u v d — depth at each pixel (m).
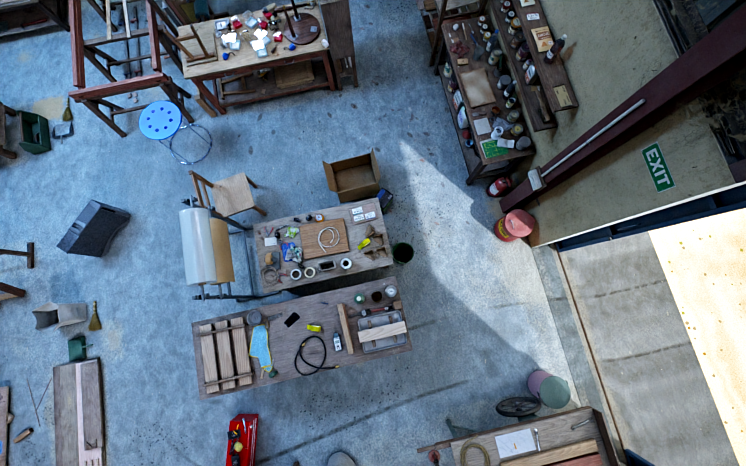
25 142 4.254
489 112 3.645
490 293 4.054
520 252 4.144
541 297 4.035
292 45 3.736
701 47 1.562
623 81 2.284
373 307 3.286
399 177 4.357
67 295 4.135
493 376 3.873
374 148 4.441
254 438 3.726
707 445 3.700
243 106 4.592
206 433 3.807
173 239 4.249
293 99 4.599
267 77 4.447
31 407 3.892
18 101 4.664
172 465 3.750
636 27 2.101
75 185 4.411
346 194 4.066
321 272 3.391
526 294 4.045
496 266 4.116
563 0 2.671
